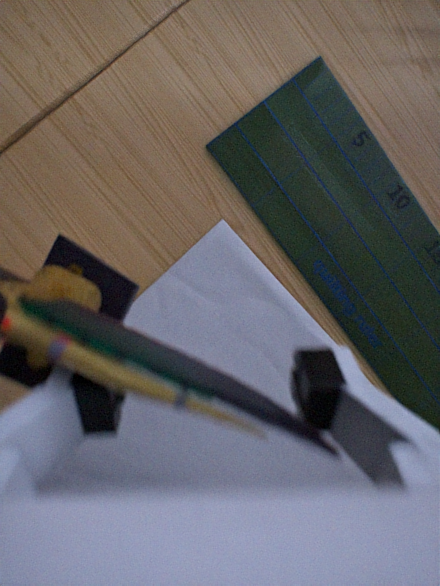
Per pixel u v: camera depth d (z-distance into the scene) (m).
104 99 0.239
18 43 0.230
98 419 0.092
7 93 0.232
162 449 0.266
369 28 0.254
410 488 0.066
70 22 0.232
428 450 0.073
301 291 0.267
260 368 0.268
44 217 0.242
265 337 0.266
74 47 0.234
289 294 0.265
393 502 0.057
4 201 0.238
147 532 0.051
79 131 0.239
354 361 0.096
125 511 0.054
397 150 0.265
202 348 0.262
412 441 0.075
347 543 0.051
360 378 0.091
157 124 0.244
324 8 0.249
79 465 0.260
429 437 0.075
